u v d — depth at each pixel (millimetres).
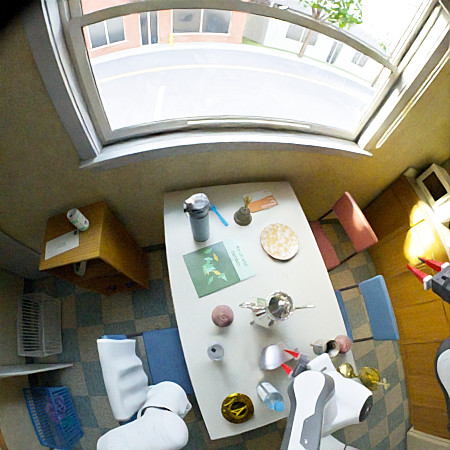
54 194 594
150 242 1372
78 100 328
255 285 799
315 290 843
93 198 751
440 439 728
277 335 736
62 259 620
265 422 585
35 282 1116
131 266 1074
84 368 1011
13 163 327
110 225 830
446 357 172
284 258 850
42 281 1145
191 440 991
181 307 707
